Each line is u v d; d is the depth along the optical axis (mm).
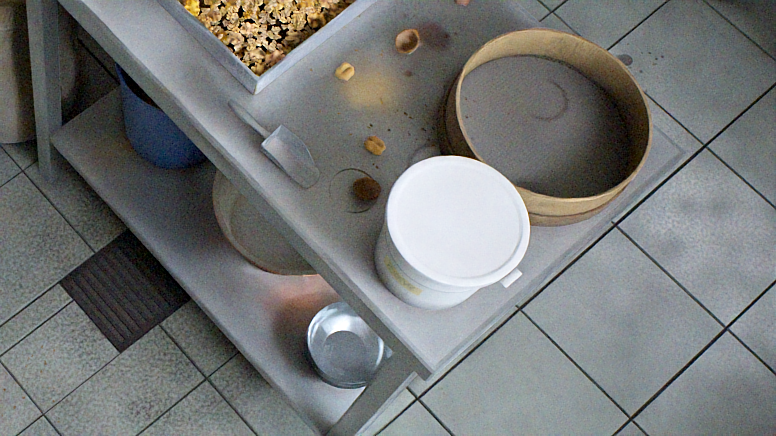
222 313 2049
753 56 2529
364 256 1461
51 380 2227
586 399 2227
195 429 2194
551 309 2296
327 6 1568
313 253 1473
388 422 2207
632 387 2237
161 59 1568
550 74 1567
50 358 2244
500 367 2250
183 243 2099
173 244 2098
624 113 1522
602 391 2239
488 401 2223
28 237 2340
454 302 1407
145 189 2139
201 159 2138
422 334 1423
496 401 2223
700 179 2412
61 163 2328
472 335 1423
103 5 1600
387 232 1343
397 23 1595
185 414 2205
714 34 2549
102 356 2247
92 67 2495
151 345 2257
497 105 1532
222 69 1563
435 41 1585
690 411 2221
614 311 2297
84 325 2270
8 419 2196
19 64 2136
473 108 1529
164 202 2130
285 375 2007
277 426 2199
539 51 1553
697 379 2246
